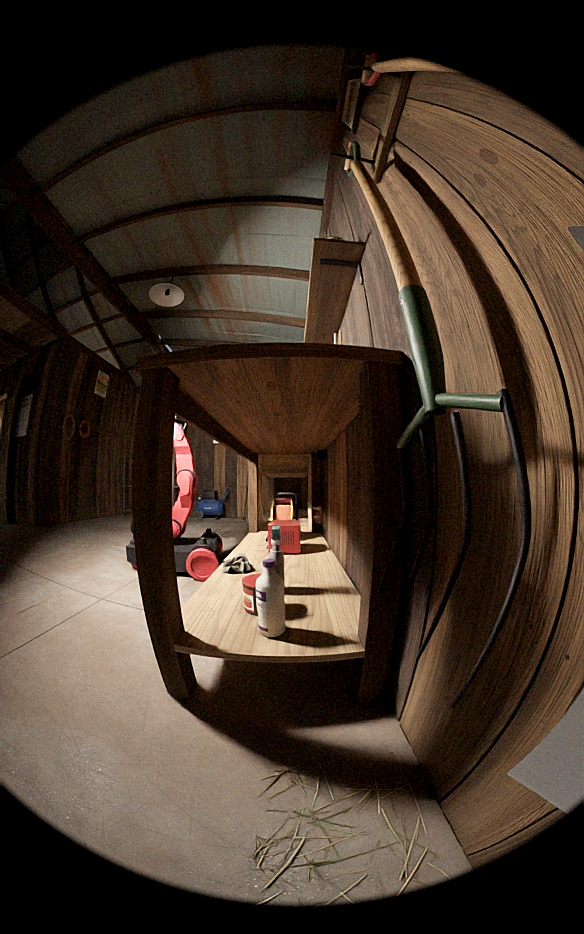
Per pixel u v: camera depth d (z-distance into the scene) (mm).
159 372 461
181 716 353
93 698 294
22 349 1775
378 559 460
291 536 1286
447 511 346
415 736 271
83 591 855
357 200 542
